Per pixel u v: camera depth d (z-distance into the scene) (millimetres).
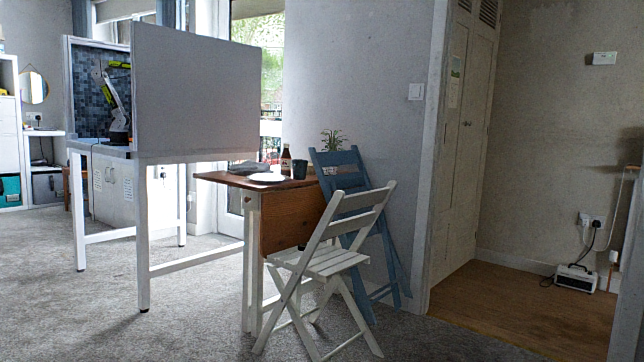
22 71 4217
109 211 3538
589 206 2742
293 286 1631
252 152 2562
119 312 2129
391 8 2180
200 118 2214
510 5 2912
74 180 2504
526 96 2908
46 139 4471
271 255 1772
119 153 2024
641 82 2509
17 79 3860
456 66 2432
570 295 2624
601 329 2198
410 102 2167
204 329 2005
